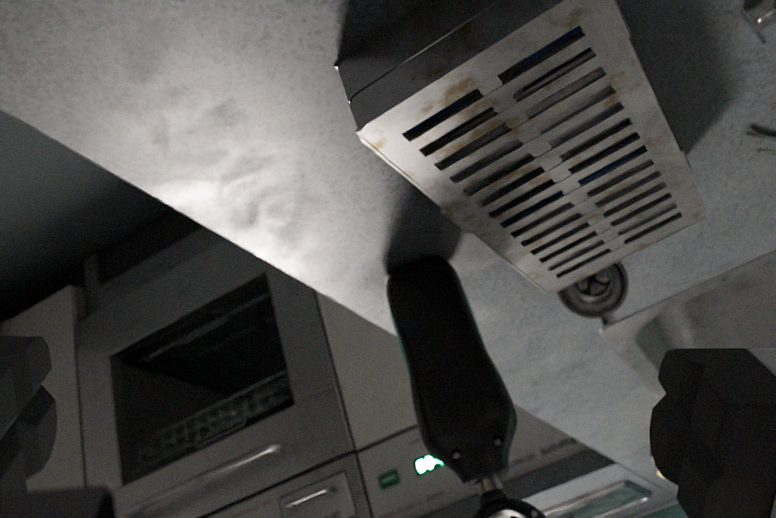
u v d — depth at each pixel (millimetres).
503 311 521
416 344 400
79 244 1834
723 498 90
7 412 86
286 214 358
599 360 667
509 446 377
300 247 385
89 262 1837
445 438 375
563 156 378
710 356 97
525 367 630
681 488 96
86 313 1781
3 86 254
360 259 411
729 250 538
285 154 322
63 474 1578
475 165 364
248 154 315
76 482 1554
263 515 1330
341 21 269
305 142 319
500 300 505
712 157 421
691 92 364
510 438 378
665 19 315
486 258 449
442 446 375
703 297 982
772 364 95
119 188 1704
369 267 421
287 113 301
